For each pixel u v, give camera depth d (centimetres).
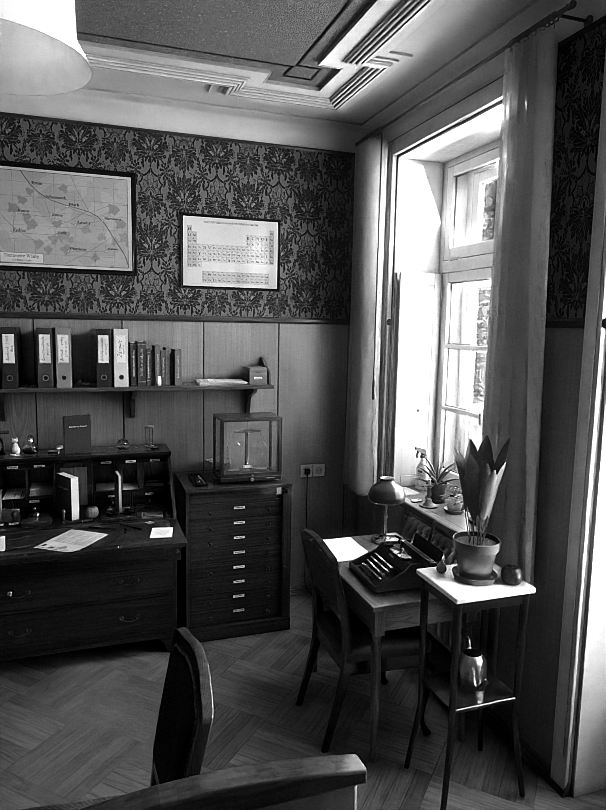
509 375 247.9
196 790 121.4
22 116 334.0
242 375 390.9
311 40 275.9
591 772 244.2
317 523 420.8
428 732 277.2
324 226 397.7
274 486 356.8
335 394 413.0
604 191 216.2
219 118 366.3
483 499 228.0
